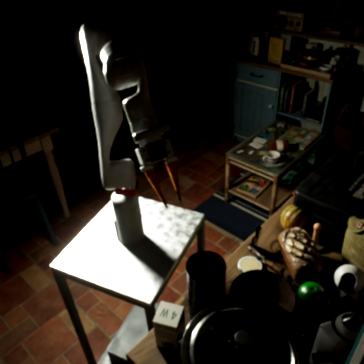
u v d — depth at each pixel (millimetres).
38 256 2445
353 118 2877
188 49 3391
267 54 3109
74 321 1420
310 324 981
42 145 2342
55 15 4355
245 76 3096
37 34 3035
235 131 3468
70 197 2949
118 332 1804
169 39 3569
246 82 3118
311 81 3143
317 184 1279
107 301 2131
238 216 2656
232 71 3687
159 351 941
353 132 2600
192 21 3738
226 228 2562
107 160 1116
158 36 3570
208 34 3677
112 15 3827
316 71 2642
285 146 2457
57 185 2557
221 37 3586
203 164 3239
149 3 4032
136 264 1223
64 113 3783
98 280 1177
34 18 4976
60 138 3760
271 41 2840
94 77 1089
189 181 3044
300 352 759
